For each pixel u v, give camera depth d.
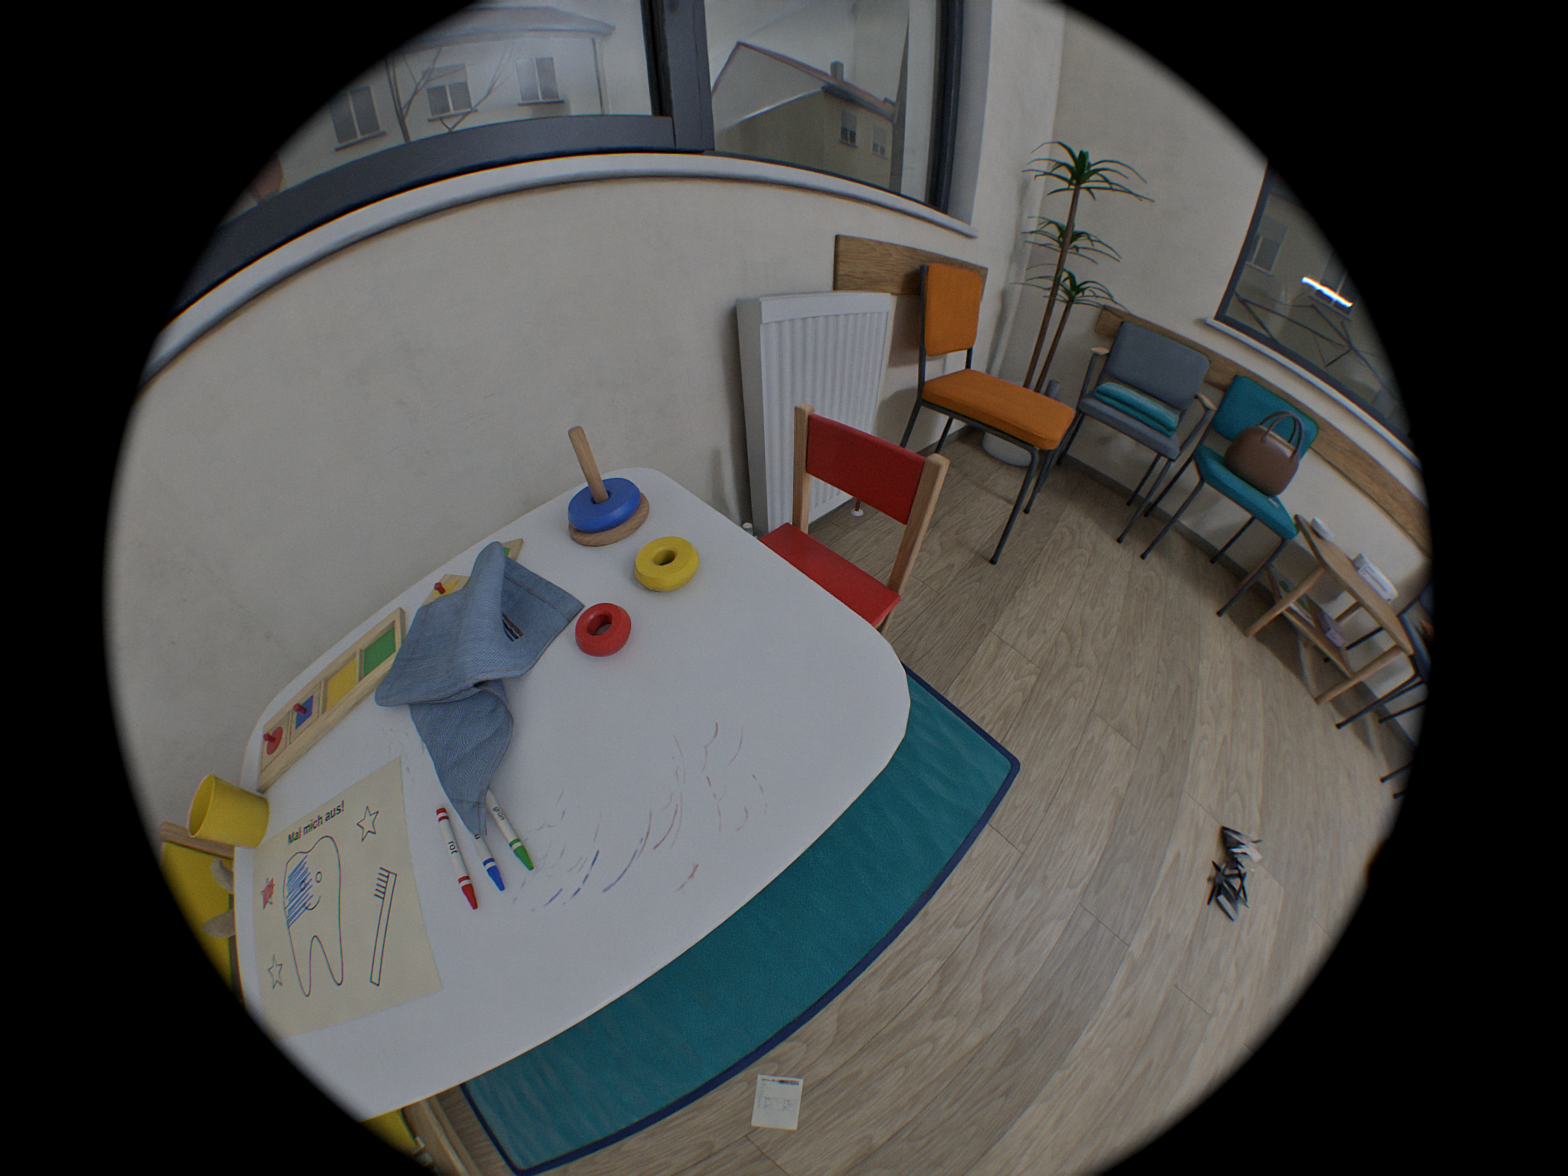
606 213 0.324
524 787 0.220
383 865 0.160
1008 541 1.130
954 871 0.536
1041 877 0.495
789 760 0.237
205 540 0.156
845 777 0.227
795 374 0.639
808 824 0.208
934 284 0.697
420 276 0.233
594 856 0.192
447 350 0.314
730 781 0.228
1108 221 0.695
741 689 0.274
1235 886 0.325
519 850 0.183
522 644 0.302
